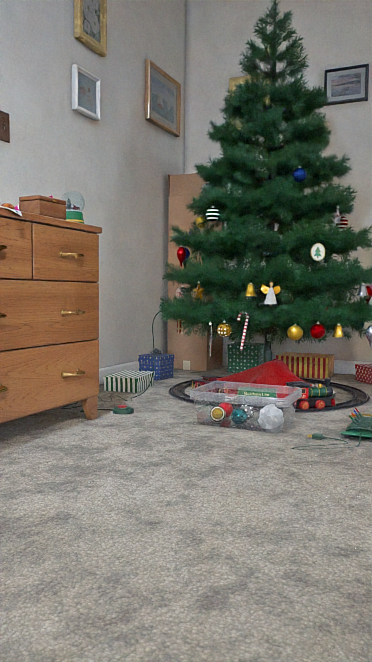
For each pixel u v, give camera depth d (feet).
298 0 11.161
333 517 3.987
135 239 10.588
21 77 7.643
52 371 6.131
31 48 7.799
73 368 6.476
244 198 8.128
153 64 10.764
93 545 3.509
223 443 5.926
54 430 6.396
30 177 7.886
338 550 3.477
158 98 11.102
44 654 2.451
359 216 10.938
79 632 2.613
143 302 10.963
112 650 2.484
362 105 10.789
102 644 2.526
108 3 9.462
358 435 6.036
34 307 5.821
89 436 6.147
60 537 3.616
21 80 7.646
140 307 10.864
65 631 2.619
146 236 10.966
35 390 5.888
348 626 2.680
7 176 7.478
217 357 11.905
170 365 10.412
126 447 5.720
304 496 4.396
